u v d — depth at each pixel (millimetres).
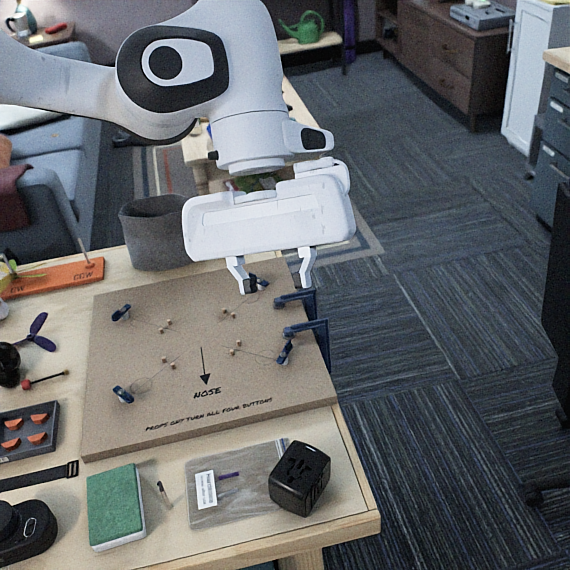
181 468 737
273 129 598
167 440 763
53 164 2561
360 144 3339
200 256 663
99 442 761
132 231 1038
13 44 601
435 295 2234
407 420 1791
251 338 884
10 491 736
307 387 795
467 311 2145
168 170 3342
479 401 1819
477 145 3167
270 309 933
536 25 2619
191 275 1031
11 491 736
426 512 1551
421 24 3507
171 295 991
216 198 632
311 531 653
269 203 622
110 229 2893
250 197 612
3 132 2887
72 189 2381
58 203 2117
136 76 555
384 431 1768
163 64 555
